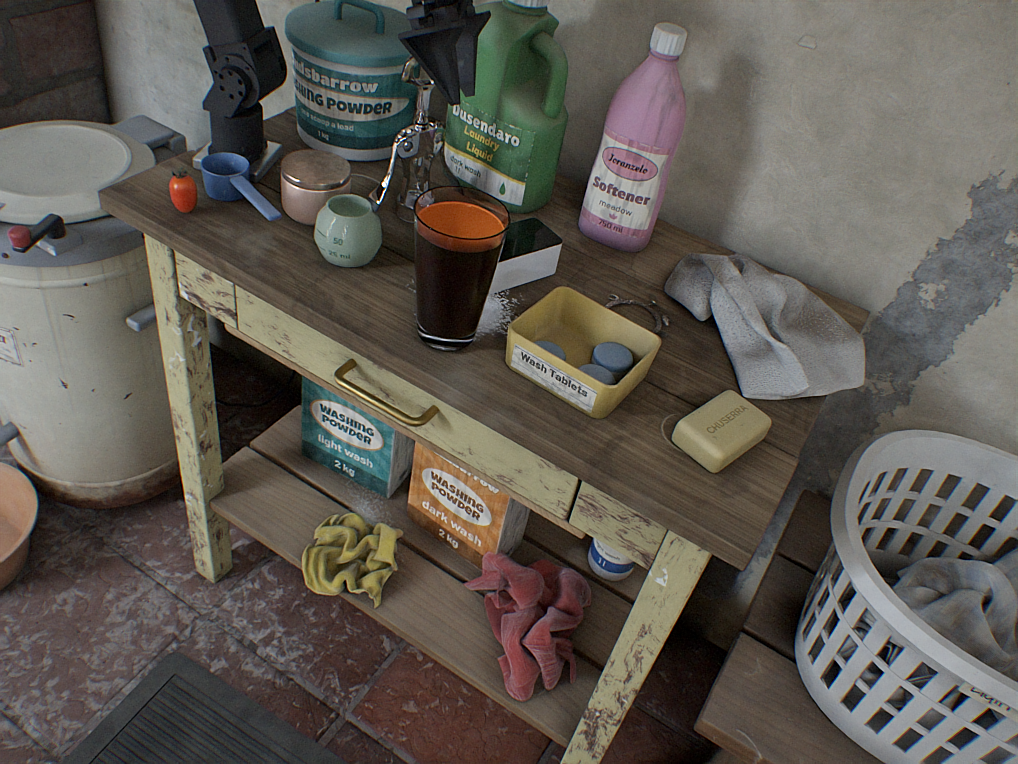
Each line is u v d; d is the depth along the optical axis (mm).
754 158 1019
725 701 939
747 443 780
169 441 1453
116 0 1462
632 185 973
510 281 925
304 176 921
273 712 1297
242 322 987
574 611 1212
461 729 1327
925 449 976
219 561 1418
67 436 1337
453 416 875
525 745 1325
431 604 1233
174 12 1402
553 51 942
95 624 1352
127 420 1355
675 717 1401
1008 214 903
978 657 851
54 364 1234
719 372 887
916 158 923
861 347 949
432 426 902
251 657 1357
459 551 1297
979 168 895
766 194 1034
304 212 938
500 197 1041
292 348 962
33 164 1176
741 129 1008
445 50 812
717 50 975
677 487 755
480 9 955
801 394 865
